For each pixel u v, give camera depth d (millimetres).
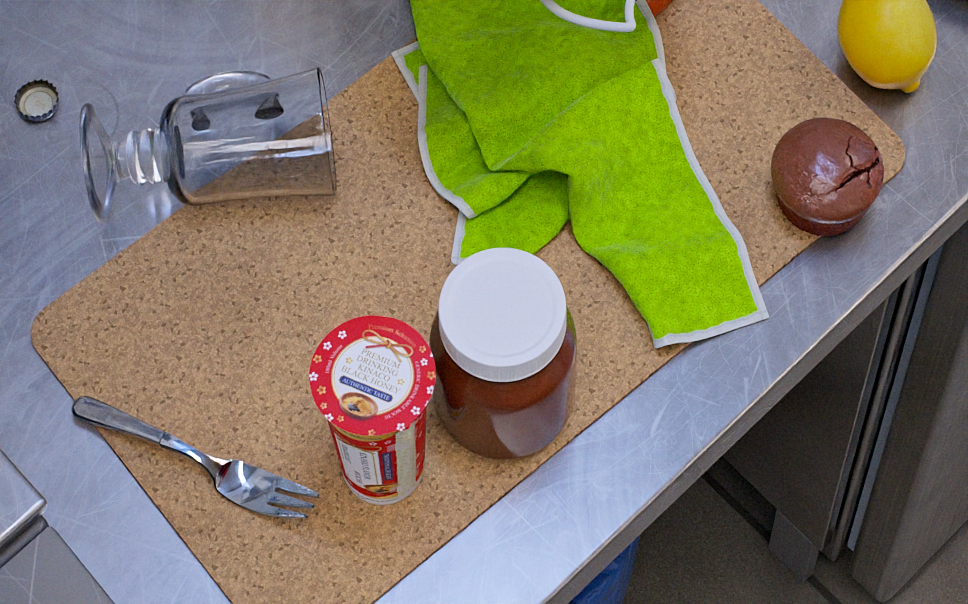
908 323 1856
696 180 1431
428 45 1468
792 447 2099
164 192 1442
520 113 1426
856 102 1460
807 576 2272
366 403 1244
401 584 1316
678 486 1357
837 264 1410
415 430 1268
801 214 1390
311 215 1428
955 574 2280
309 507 1316
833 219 1385
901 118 1458
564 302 1269
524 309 1269
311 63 1486
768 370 1376
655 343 1371
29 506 1273
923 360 1846
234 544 1326
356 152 1449
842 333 1410
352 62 1486
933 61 1478
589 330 1387
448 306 1270
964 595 2269
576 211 1399
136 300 1402
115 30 1501
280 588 1313
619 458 1351
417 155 1447
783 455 2126
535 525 1332
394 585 1315
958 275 1722
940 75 1473
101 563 1326
